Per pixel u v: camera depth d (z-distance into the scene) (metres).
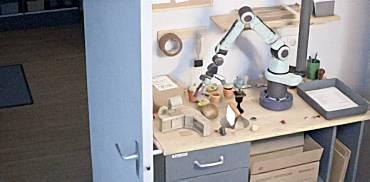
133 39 2.400
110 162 3.074
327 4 3.388
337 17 3.410
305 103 3.373
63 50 6.203
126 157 2.562
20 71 5.745
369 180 4.011
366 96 3.929
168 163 2.999
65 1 6.782
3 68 5.799
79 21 6.844
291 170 3.348
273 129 3.123
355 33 3.747
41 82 5.561
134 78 2.465
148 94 2.414
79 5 7.096
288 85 3.527
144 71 2.368
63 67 5.848
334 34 3.698
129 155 2.571
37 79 5.614
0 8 6.642
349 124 3.441
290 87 3.521
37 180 4.224
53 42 6.384
